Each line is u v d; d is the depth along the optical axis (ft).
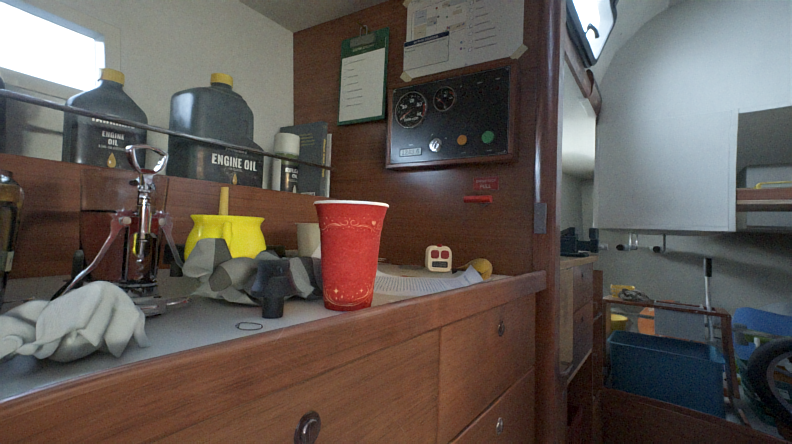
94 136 2.449
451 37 3.246
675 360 6.067
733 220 5.576
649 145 6.128
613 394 6.343
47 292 1.575
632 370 6.353
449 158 3.050
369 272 1.348
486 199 2.818
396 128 3.337
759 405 6.555
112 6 2.935
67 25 2.784
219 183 2.730
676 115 5.976
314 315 1.255
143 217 1.522
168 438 0.706
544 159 2.753
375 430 1.196
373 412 1.187
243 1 3.772
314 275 1.652
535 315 2.724
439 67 3.288
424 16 3.399
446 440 1.580
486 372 1.931
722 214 5.635
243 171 3.030
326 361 0.926
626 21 5.906
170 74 3.210
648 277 11.859
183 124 2.809
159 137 3.108
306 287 1.509
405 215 3.384
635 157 6.216
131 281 1.551
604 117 6.483
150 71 3.091
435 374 1.505
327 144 3.706
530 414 2.545
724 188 5.642
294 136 3.510
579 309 4.725
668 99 6.042
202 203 2.633
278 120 4.052
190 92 2.795
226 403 0.720
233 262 1.451
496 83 2.885
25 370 0.777
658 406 6.041
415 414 1.386
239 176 3.001
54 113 2.624
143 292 1.486
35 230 1.982
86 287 0.743
